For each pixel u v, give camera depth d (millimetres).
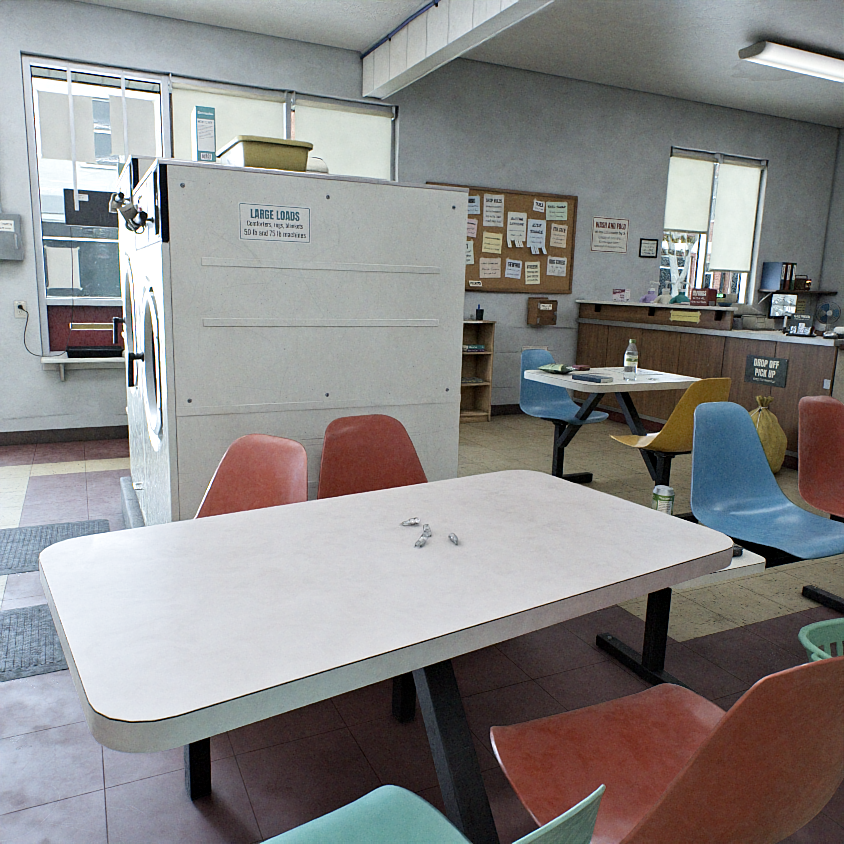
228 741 1865
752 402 5177
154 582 1077
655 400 6051
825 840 1585
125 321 3249
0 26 4540
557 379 3659
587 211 6735
